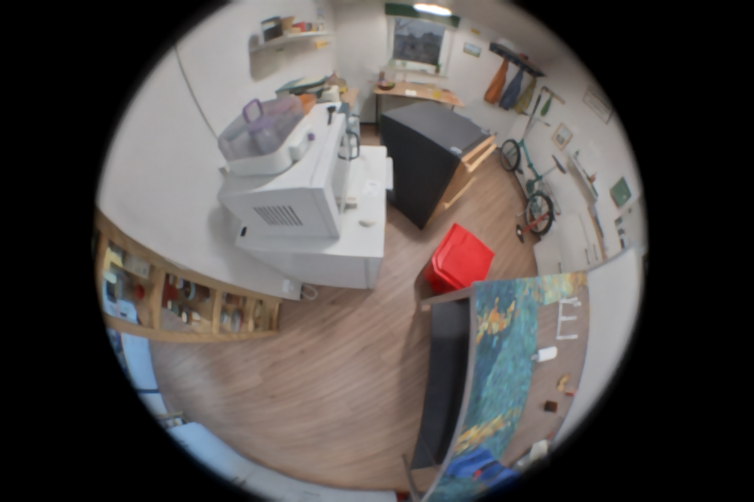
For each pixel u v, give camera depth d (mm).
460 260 1005
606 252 409
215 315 544
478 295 507
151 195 157
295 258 628
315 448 677
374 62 1301
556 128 836
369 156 719
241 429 620
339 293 1305
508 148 1936
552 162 1099
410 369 1062
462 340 943
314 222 460
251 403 829
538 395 274
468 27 534
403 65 1310
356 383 1019
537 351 371
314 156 360
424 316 1230
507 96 1190
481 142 819
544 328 421
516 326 447
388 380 1029
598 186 459
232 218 532
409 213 1469
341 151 471
